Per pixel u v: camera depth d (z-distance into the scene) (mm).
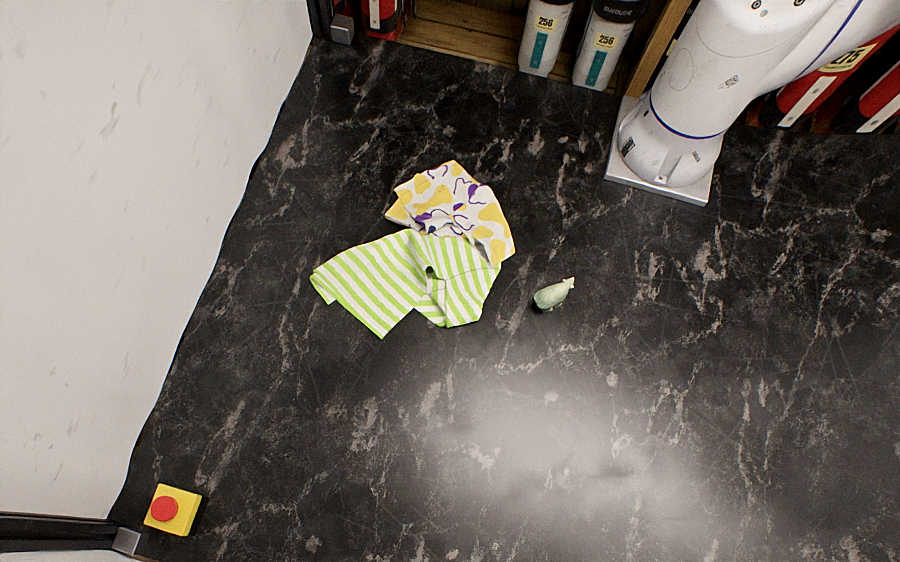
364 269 958
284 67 1025
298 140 1047
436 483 895
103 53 613
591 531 878
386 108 1065
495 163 1036
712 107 840
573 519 882
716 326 960
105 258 703
